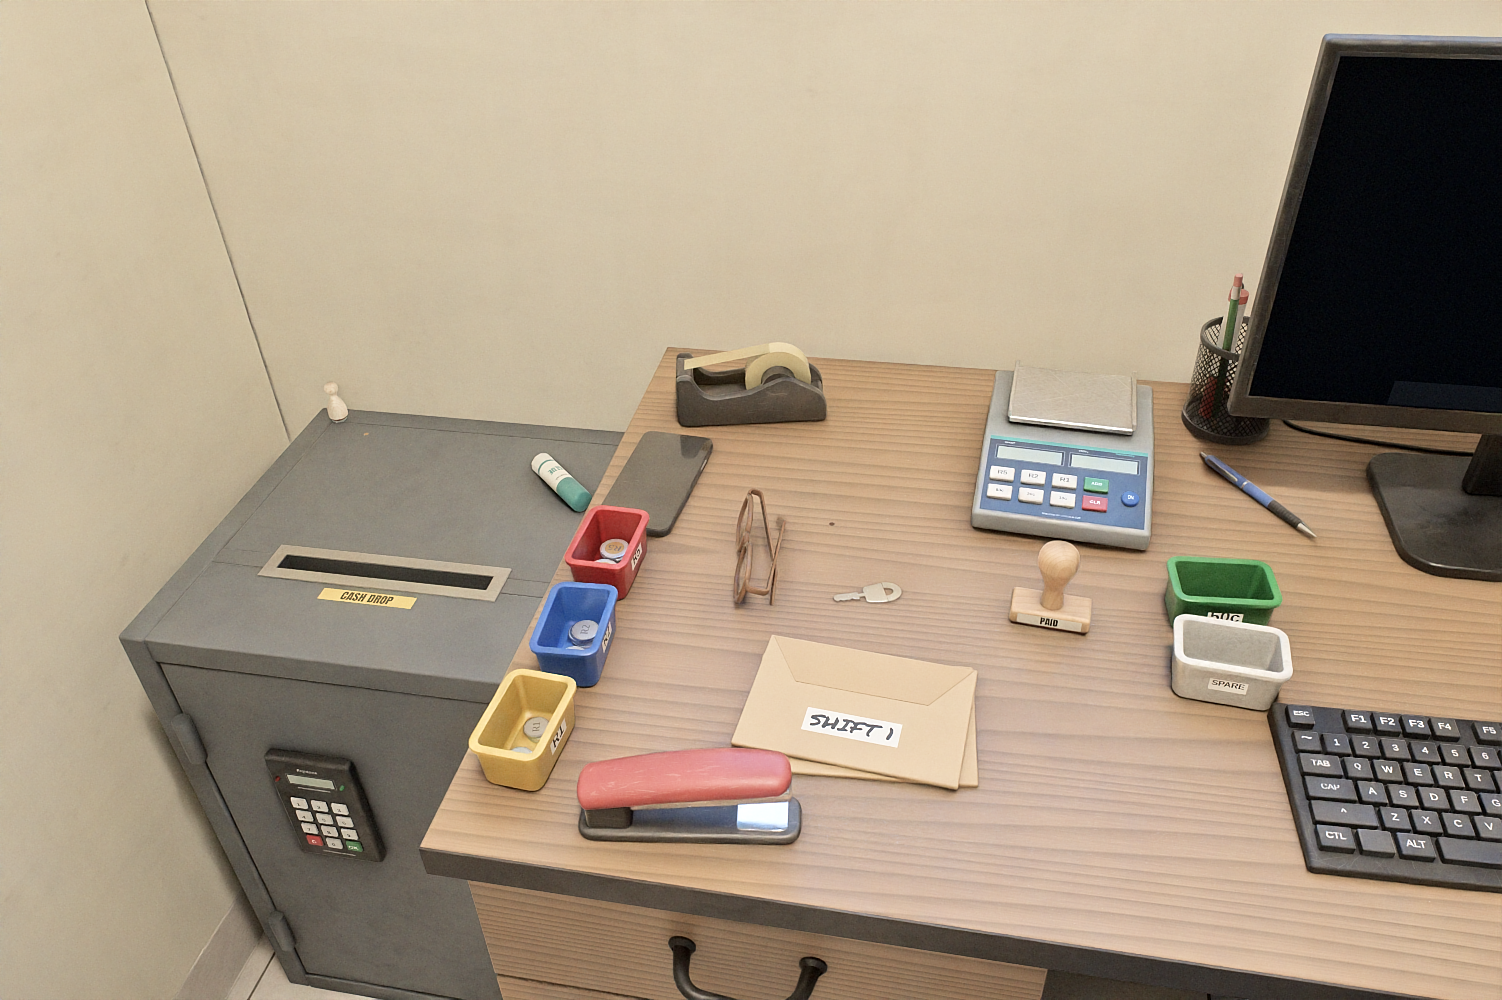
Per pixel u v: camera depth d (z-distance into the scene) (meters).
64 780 1.167
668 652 0.907
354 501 1.281
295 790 1.197
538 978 0.904
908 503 1.052
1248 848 0.748
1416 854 0.725
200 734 1.193
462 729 1.106
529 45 1.134
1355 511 1.025
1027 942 0.703
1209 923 0.706
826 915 0.726
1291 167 0.855
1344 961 0.684
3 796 1.091
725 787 0.730
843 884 0.735
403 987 1.443
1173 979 0.698
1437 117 0.810
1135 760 0.808
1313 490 1.051
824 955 0.810
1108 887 0.728
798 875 0.741
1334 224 0.867
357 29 1.157
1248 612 0.882
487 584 1.180
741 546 0.984
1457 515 0.998
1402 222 0.857
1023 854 0.749
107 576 1.201
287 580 1.177
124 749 1.250
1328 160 0.840
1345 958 0.686
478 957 1.363
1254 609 0.879
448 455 1.348
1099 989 1.454
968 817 0.774
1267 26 1.003
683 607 0.948
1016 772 0.803
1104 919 0.710
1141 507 0.986
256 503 1.283
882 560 0.989
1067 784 0.793
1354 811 0.750
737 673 0.887
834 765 0.806
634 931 0.837
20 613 1.091
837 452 1.121
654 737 0.838
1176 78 1.042
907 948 0.786
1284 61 1.017
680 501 1.050
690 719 0.850
